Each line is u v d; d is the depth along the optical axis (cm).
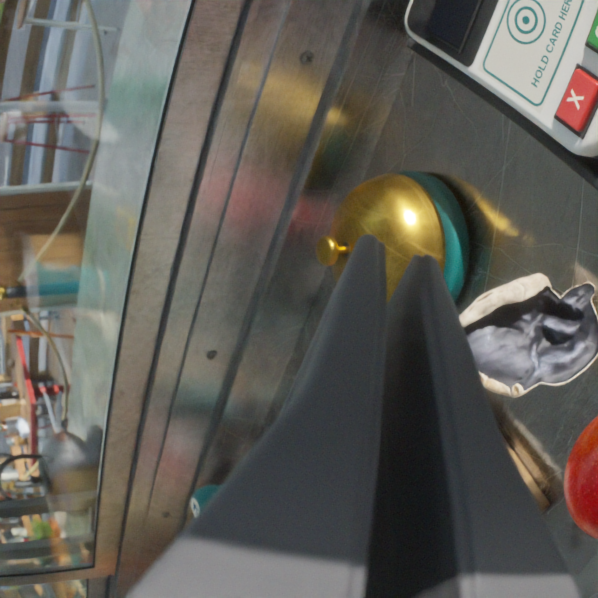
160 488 53.5
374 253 7.4
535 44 22.5
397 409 6.8
